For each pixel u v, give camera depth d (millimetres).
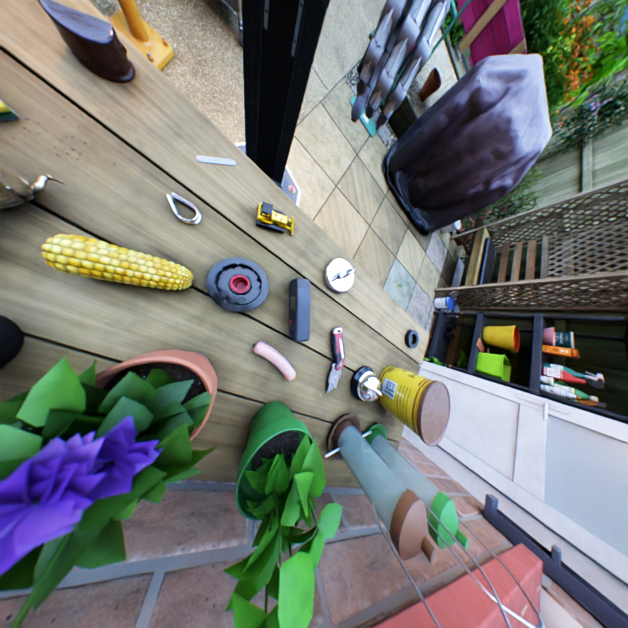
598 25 1269
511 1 1235
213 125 254
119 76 199
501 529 555
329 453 315
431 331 2329
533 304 1797
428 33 147
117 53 187
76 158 184
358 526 304
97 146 193
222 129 1029
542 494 947
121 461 76
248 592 115
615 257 1551
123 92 205
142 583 144
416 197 1894
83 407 86
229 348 258
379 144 1833
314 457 161
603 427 918
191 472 111
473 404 1385
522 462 1052
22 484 53
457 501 605
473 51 1466
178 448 97
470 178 1544
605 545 768
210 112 998
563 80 1435
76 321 181
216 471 245
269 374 289
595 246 1844
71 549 78
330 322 360
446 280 2621
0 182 138
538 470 996
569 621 380
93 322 188
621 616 411
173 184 228
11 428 75
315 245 345
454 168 1537
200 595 154
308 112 1360
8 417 90
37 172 171
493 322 2203
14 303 162
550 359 1664
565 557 839
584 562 802
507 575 326
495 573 314
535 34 1396
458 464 1290
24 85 168
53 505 56
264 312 287
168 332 221
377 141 1816
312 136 1375
